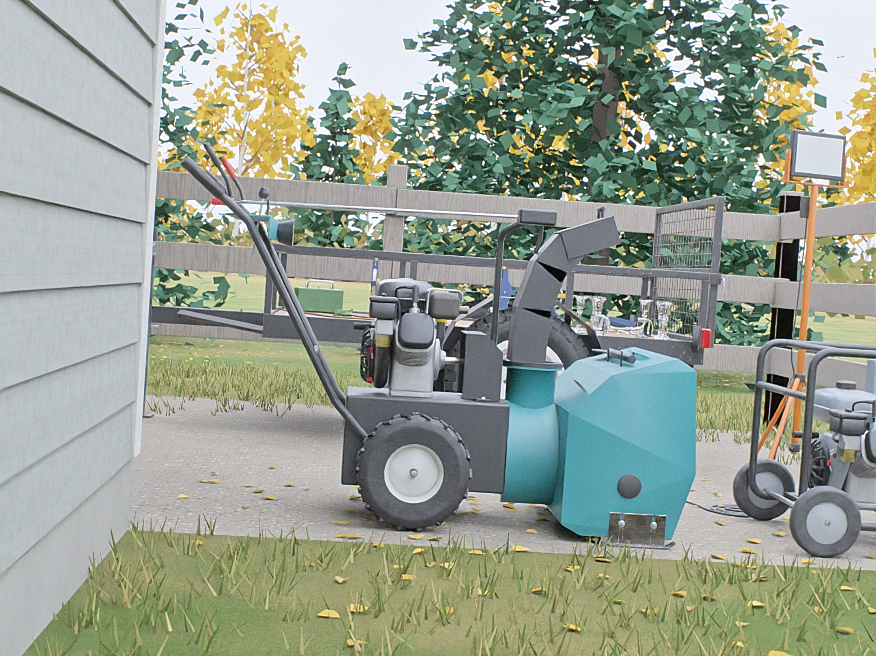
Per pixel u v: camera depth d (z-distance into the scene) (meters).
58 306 2.620
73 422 2.809
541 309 4.169
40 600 2.647
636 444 3.960
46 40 2.379
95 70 2.841
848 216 6.541
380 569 3.321
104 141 2.975
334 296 6.739
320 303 6.725
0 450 2.220
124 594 2.897
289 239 4.299
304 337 3.989
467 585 3.234
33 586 2.576
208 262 7.397
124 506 3.637
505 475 4.101
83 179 2.761
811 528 3.978
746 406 8.723
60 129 2.544
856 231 6.425
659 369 3.955
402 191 7.445
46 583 2.693
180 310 6.342
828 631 3.038
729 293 7.574
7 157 2.145
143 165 3.576
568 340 5.688
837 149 5.280
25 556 2.492
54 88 2.441
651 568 3.503
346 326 5.832
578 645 2.668
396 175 7.464
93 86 2.817
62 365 2.652
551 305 4.170
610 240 4.168
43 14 2.326
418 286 4.085
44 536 2.646
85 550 3.099
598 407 3.949
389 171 7.461
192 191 7.377
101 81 2.910
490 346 4.133
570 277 5.881
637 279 7.541
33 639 2.459
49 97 2.399
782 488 4.574
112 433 3.336
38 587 2.621
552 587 3.241
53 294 2.577
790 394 4.169
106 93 2.969
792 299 7.283
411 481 3.958
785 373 7.320
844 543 3.980
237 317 6.384
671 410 3.962
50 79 2.409
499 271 4.344
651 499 3.969
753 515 4.564
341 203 7.427
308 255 7.428
